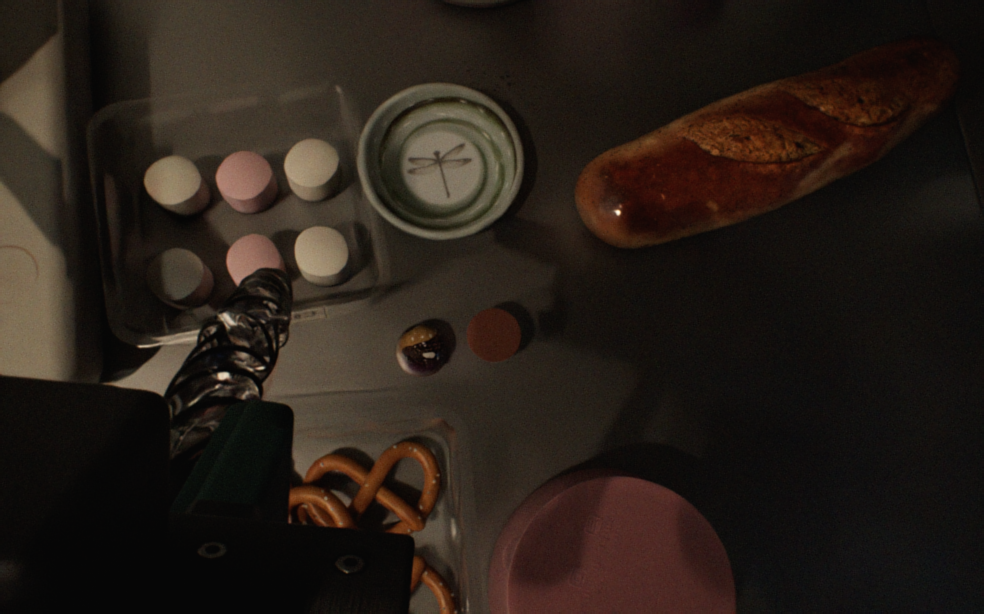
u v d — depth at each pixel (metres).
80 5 0.500
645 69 0.562
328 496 0.461
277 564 0.114
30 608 0.078
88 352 0.448
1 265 0.434
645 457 0.504
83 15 0.504
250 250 0.480
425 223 0.513
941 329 0.535
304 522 0.470
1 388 0.104
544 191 0.537
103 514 0.089
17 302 0.431
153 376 0.494
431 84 0.523
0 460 0.089
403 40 0.554
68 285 0.439
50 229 0.442
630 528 0.440
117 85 0.533
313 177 0.493
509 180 0.518
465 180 0.526
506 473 0.496
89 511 0.086
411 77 0.549
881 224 0.549
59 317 0.433
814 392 0.520
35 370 0.426
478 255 0.525
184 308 0.492
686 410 0.512
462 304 0.517
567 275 0.526
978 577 0.502
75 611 0.084
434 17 0.560
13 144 0.449
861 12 0.584
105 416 0.101
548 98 0.552
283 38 0.548
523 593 0.428
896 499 0.509
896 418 0.520
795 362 0.524
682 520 0.442
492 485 0.494
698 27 0.572
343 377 0.502
